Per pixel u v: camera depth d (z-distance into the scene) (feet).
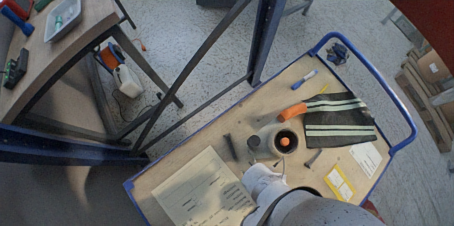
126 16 4.237
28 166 0.974
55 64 1.034
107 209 1.786
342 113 1.664
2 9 0.683
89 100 3.072
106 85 4.129
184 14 5.018
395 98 1.359
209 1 4.749
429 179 3.108
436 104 3.283
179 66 4.317
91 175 1.935
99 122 3.041
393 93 1.369
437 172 3.150
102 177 2.151
